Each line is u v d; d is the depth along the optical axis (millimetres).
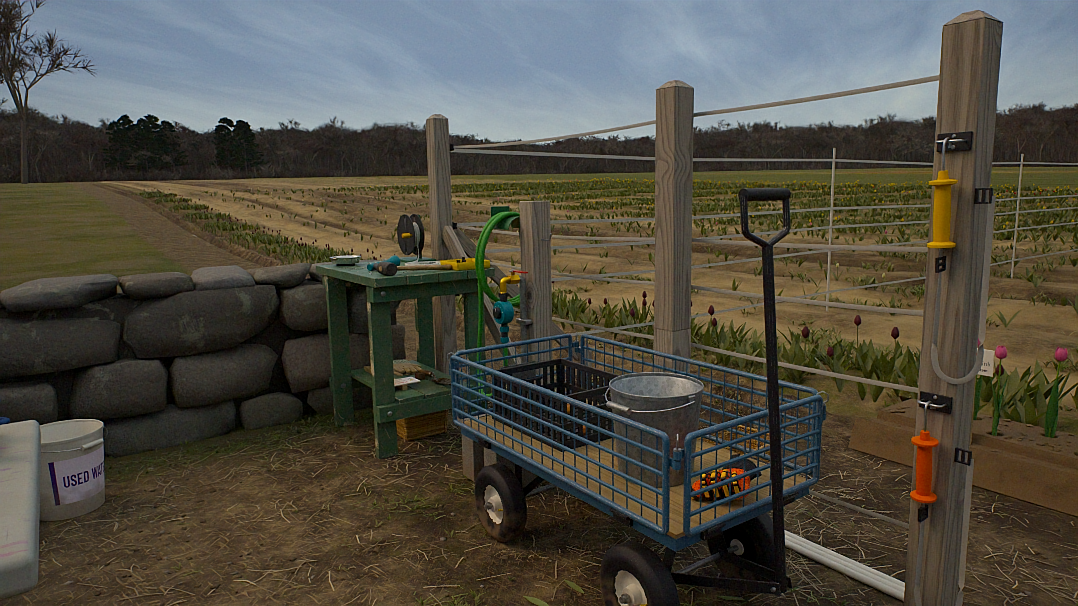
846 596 1933
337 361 3413
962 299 1567
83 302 2994
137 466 2985
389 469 2901
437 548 2239
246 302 3335
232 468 2943
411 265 3285
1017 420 2948
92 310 3063
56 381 3017
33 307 2886
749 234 1521
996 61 1522
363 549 2241
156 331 3135
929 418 1655
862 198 22345
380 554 2207
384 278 2838
